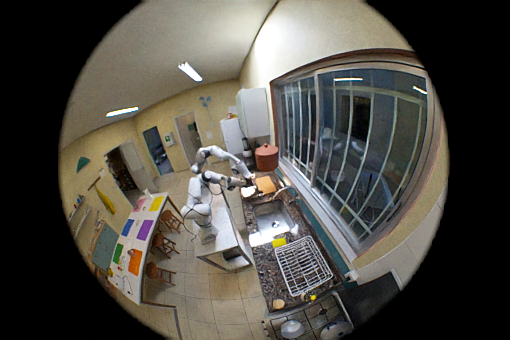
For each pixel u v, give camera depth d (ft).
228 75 8.482
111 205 3.963
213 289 2.808
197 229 3.078
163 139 10.933
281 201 4.090
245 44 3.456
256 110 4.268
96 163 2.948
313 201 2.691
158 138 18.423
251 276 3.515
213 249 2.475
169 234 5.504
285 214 3.834
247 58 4.938
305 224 2.962
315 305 0.824
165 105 9.289
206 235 2.649
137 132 9.325
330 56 0.957
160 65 2.798
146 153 10.904
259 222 4.006
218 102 10.811
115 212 4.253
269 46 2.369
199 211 2.321
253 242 2.747
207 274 3.528
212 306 1.920
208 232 2.678
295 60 1.735
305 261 1.967
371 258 0.655
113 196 4.583
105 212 3.003
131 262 1.420
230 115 7.967
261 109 4.287
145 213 4.111
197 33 1.820
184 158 12.701
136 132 9.205
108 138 4.525
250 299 2.423
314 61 1.317
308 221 2.816
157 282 2.185
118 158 9.397
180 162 12.788
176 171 13.140
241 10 1.128
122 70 1.186
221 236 2.863
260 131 4.711
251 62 4.532
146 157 11.119
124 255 1.486
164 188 10.407
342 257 1.349
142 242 2.548
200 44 2.613
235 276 3.535
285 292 1.346
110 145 4.873
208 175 3.106
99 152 3.359
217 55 4.116
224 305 2.068
